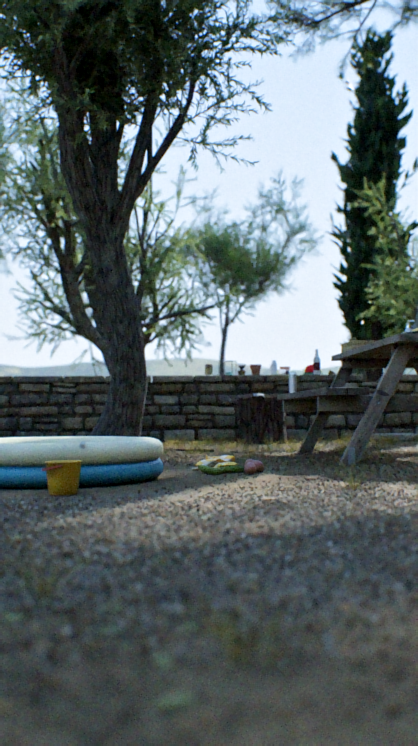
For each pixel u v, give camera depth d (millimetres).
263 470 3907
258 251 36939
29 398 7925
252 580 1331
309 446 5498
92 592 1253
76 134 5509
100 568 1454
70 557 1570
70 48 5685
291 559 1506
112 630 1027
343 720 726
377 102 21600
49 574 1385
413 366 5539
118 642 979
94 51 5657
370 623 1042
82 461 3044
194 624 1054
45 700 785
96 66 5642
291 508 2330
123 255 6111
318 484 3078
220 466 3751
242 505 2389
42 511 2279
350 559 1496
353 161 22916
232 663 890
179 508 2324
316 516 2157
